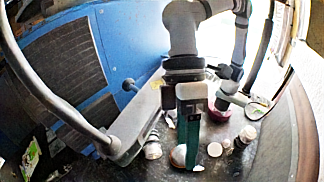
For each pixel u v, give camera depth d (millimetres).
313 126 93
